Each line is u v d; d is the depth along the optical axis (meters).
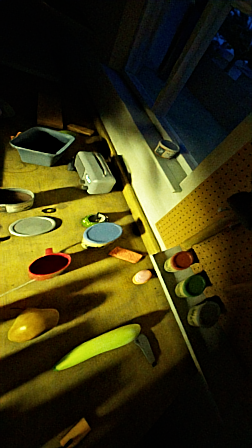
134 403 0.445
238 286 0.380
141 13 0.809
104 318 0.520
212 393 0.375
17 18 1.484
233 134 0.441
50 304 0.476
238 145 0.433
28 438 0.340
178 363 0.550
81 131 0.966
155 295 0.643
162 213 0.687
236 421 0.502
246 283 0.369
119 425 0.410
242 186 0.405
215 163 0.487
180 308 0.452
